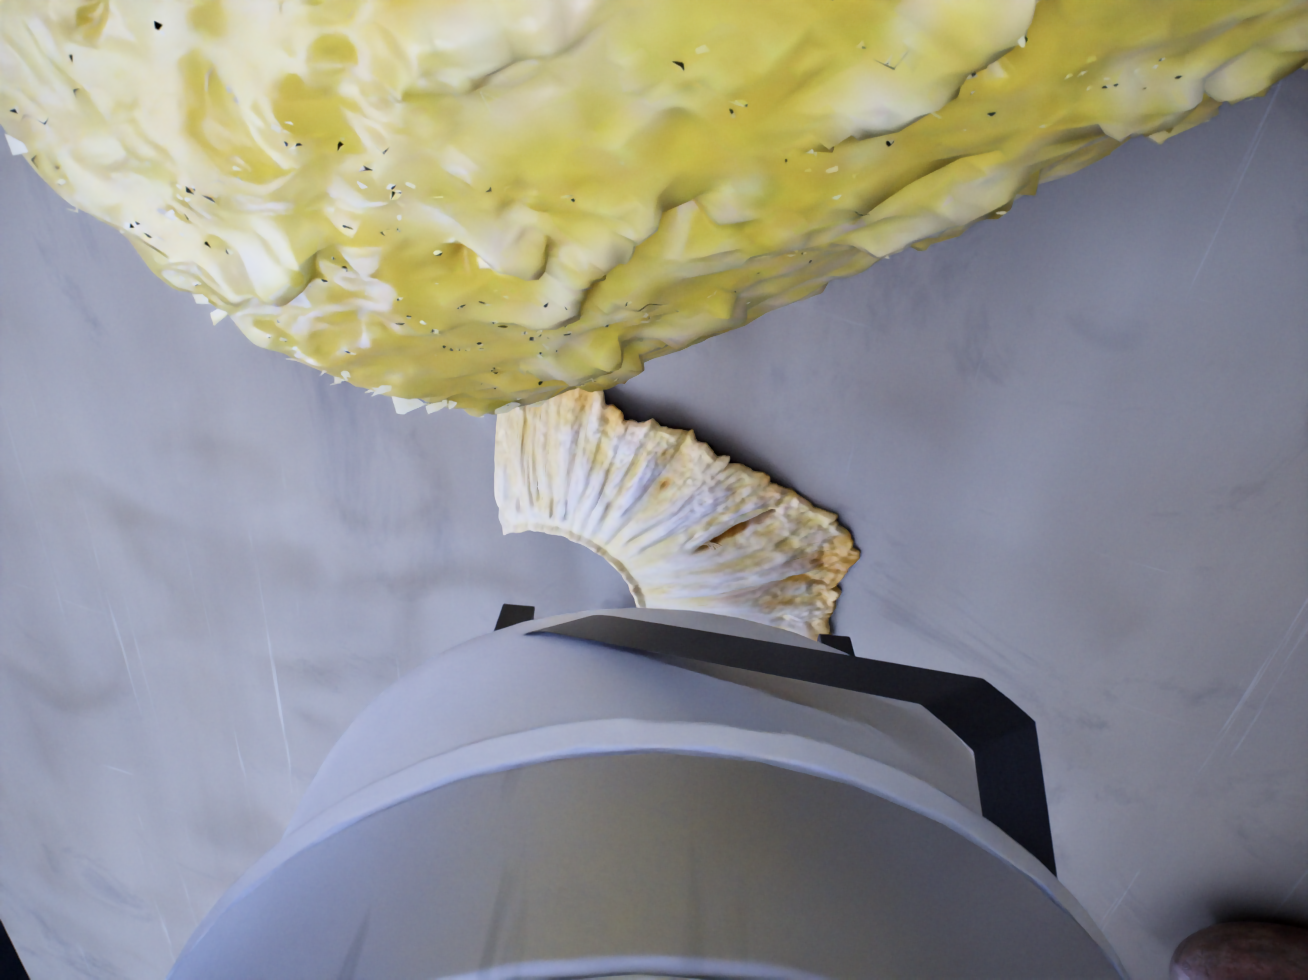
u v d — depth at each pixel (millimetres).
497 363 91
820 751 84
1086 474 174
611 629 124
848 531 193
